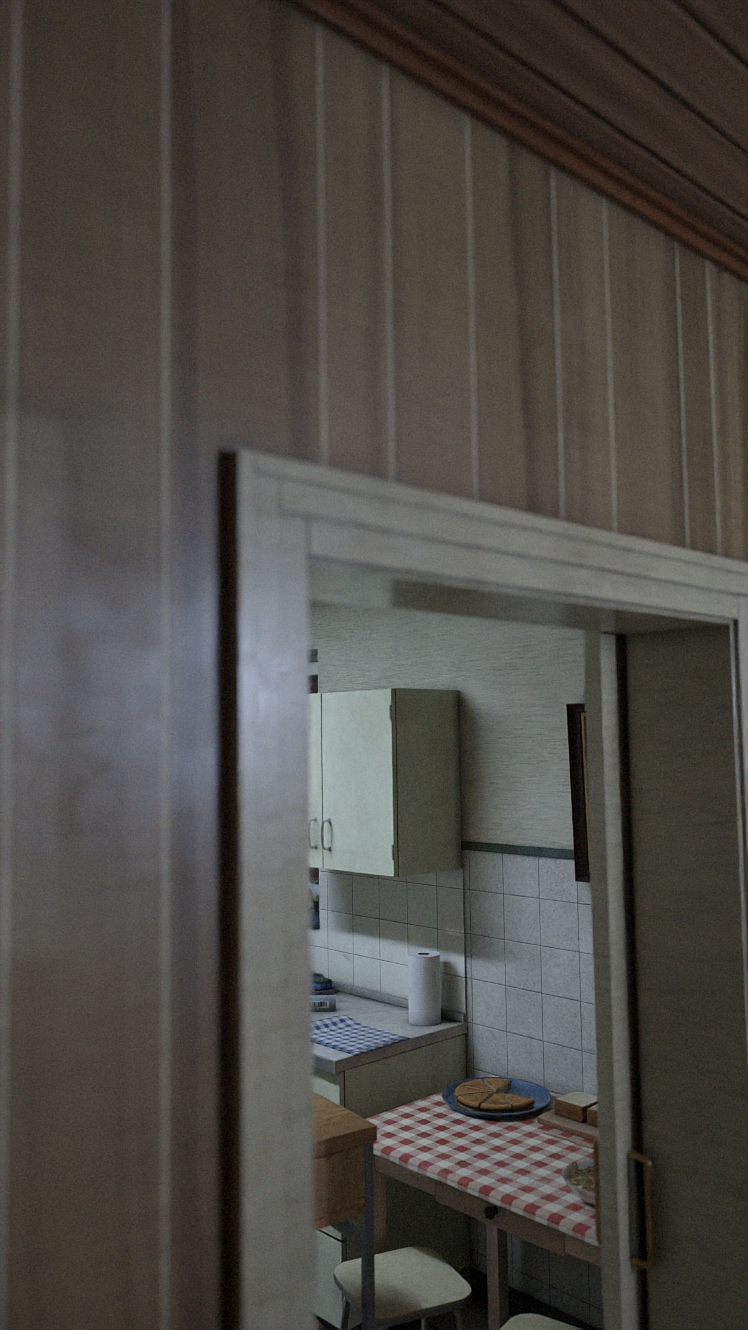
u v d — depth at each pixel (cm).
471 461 129.5
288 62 112.7
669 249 166.8
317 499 109.1
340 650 407.1
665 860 179.5
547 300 142.9
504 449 134.2
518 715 339.7
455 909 355.6
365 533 114.4
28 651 87.9
